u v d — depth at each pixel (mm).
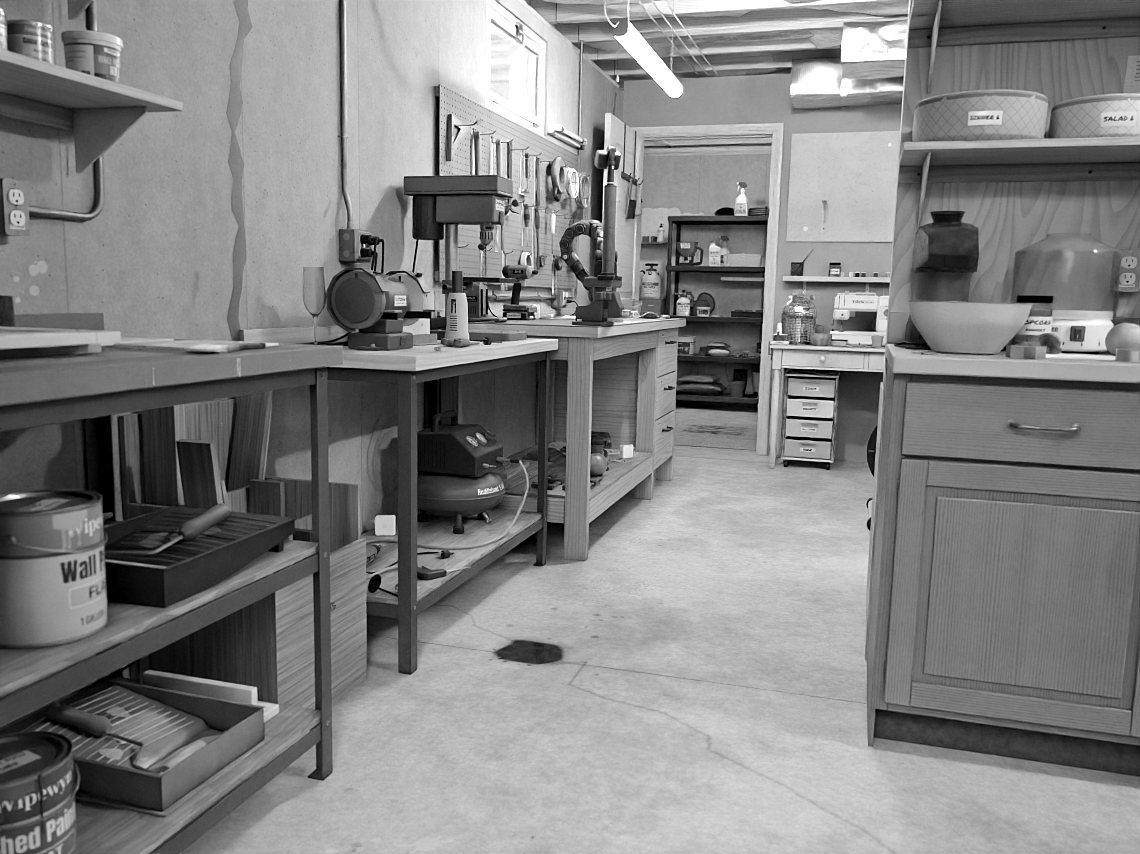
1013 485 1993
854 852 1768
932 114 2231
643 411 4756
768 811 1903
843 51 4801
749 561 3719
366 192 3139
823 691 2494
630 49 3875
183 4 2263
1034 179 2404
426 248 3592
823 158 5924
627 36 3706
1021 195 2436
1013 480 1991
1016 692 2051
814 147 5931
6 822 1306
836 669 2646
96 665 1362
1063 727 2044
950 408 2010
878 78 5422
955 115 2185
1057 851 1785
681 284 9080
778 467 5828
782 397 6134
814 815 1892
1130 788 2026
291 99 2704
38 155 1896
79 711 1774
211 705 1877
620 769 2059
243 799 1723
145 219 2188
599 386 4847
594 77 5576
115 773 1608
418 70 3439
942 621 2072
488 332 3278
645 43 3945
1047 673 2022
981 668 2061
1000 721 2080
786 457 5813
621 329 3841
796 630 2952
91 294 2049
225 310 2483
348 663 2407
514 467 4037
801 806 1924
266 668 2112
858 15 4864
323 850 1737
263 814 1852
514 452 4665
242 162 2510
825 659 2718
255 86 2544
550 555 3742
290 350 1727
